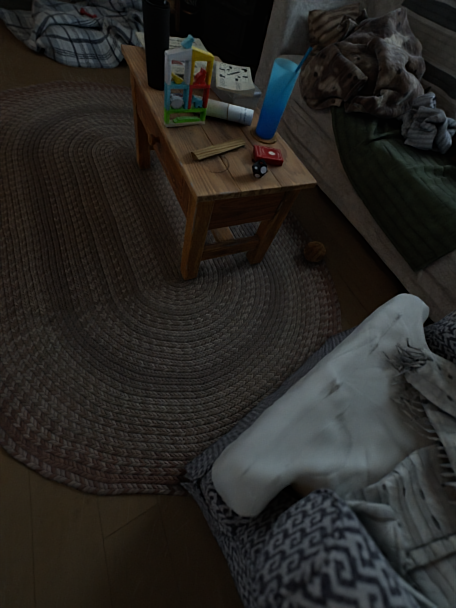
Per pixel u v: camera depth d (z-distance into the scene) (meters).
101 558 0.674
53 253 1.070
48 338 0.902
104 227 1.192
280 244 1.379
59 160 1.348
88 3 2.014
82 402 0.823
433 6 1.450
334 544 0.313
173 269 1.156
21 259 1.028
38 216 1.146
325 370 0.582
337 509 0.347
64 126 1.496
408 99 1.303
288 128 1.728
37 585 0.636
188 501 0.762
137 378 0.894
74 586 0.646
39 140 1.390
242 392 0.946
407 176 1.183
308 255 1.309
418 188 1.154
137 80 0.973
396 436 0.546
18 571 0.641
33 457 0.737
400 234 1.254
